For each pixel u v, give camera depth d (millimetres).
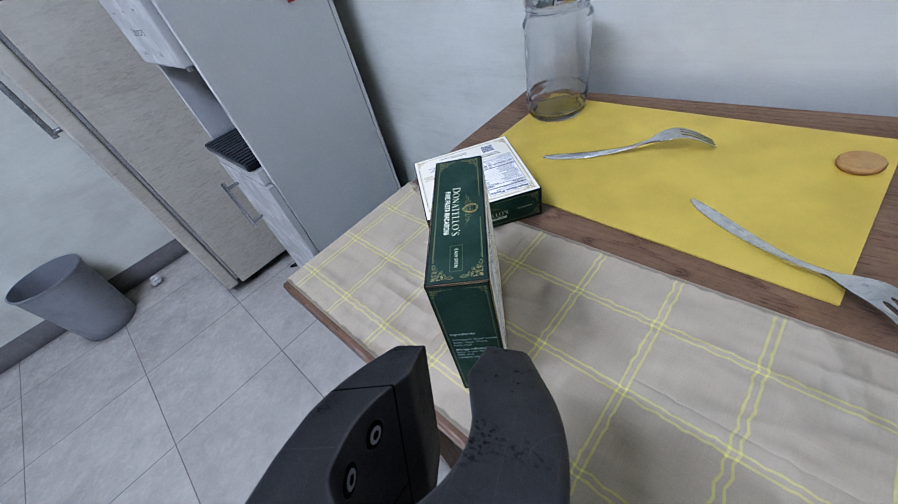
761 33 435
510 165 424
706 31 467
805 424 221
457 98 834
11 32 914
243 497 979
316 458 89
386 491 117
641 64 539
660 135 428
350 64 897
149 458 1125
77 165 1509
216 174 1355
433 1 710
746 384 243
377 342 336
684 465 220
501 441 88
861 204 321
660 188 392
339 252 442
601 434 242
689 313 287
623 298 309
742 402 237
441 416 275
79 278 1444
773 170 373
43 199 1474
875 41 384
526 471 80
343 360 1215
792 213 330
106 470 1131
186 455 1104
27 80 958
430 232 227
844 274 265
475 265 198
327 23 823
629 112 515
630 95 578
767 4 417
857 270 282
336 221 1034
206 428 1153
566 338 295
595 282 327
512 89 718
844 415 220
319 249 1026
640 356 272
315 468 86
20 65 941
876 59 391
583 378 270
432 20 741
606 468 228
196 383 1290
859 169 338
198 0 649
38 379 1493
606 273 331
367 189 1075
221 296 1601
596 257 347
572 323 304
